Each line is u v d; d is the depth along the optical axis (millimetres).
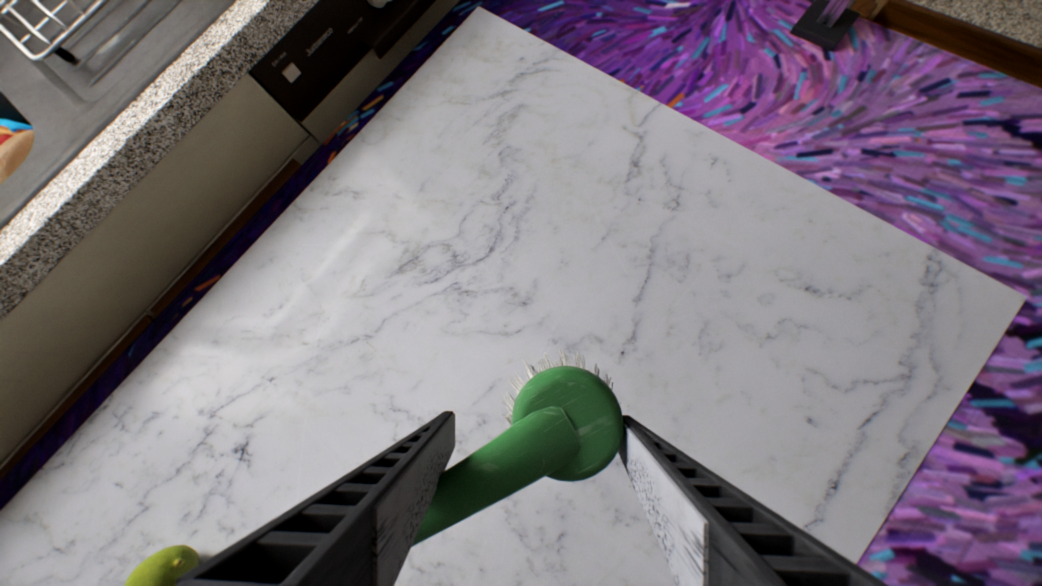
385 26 604
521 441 129
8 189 449
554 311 456
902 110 459
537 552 394
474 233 498
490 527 407
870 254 421
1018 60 545
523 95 543
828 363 400
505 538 402
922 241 417
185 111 471
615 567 381
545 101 535
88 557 462
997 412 369
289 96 575
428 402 450
